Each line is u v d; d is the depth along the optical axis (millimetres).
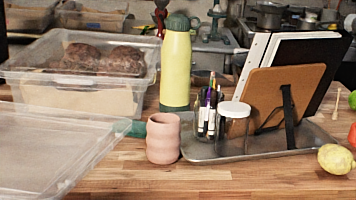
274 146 1147
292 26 3207
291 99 1193
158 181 915
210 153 1061
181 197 899
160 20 2558
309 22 2979
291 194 959
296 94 1190
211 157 1041
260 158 1065
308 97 1236
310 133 1265
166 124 945
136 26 2879
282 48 1041
